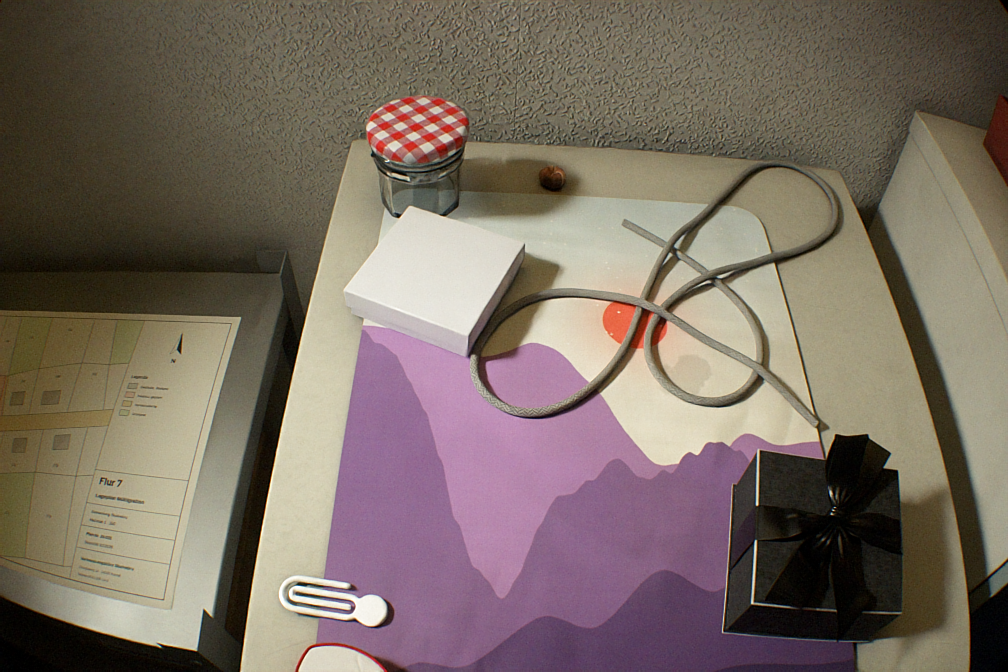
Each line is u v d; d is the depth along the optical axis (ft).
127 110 1.979
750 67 1.863
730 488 1.390
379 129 1.662
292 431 1.448
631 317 1.648
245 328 2.271
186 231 2.388
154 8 1.709
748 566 1.172
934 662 1.139
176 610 1.696
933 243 1.818
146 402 2.082
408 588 1.251
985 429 1.519
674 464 1.421
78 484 1.892
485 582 1.264
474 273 1.600
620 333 1.618
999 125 1.672
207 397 2.105
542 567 1.285
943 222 1.756
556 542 1.316
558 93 1.968
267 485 2.965
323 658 1.120
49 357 2.165
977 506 1.511
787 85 1.897
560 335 1.610
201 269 2.537
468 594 1.249
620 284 1.708
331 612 1.205
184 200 2.278
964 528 1.558
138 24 1.743
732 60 1.851
